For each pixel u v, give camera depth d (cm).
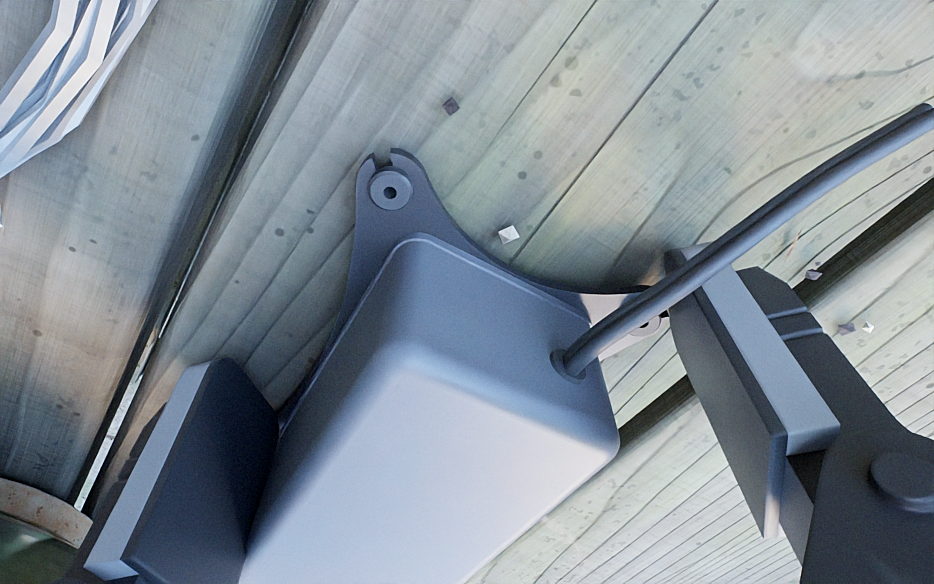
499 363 7.2
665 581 15.8
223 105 8.3
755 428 6.4
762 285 8.0
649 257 9.5
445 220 8.4
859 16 7.3
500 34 7.5
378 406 6.9
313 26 7.6
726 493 13.4
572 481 7.7
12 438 12.4
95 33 6.5
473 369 6.8
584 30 7.4
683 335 9.0
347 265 9.7
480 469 7.6
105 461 13.3
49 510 13.0
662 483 13.2
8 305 10.2
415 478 7.7
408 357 6.5
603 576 15.7
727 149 8.4
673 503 13.6
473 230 9.2
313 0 7.5
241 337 10.6
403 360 6.5
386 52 7.6
